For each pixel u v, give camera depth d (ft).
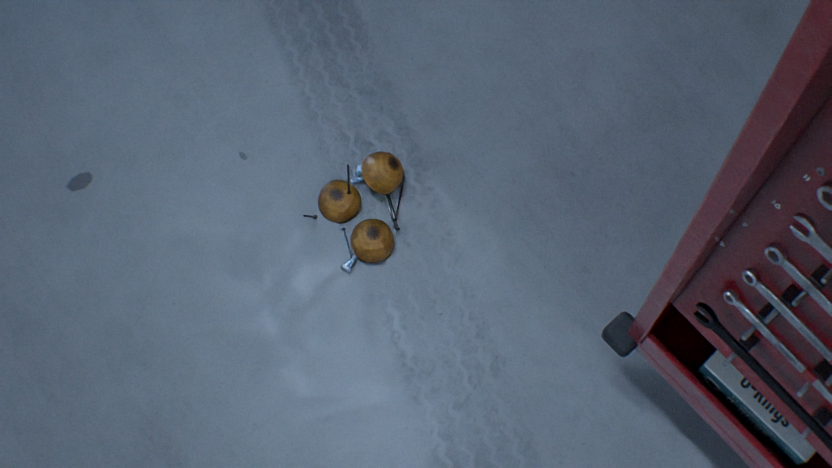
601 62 4.934
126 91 4.983
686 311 3.523
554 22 5.008
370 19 5.049
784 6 4.998
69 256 4.735
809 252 2.793
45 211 4.808
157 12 5.112
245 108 4.929
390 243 4.618
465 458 4.393
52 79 5.022
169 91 4.973
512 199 4.740
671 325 4.002
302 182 4.803
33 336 4.623
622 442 4.387
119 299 4.663
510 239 4.683
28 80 5.027
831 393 2.997
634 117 4.842
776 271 2.970
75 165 4.874
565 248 4.660
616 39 4.969
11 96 5.004
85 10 5.136
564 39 4.978
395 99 4.913
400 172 4.678
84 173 4.860
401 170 4.690
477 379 4.495
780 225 2.825
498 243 4.679
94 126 4.933
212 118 4.920
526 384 4.480
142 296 4.663
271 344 4.575
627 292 4.588
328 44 5.016
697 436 4.381
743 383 3.725
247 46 5.031
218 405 4.499
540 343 4.533
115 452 4.449
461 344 4.545
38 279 4.706
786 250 2.871
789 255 2.874
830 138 2.456
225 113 4.925
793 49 1.888
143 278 4.689
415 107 4.897
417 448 4.413
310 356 4.553
